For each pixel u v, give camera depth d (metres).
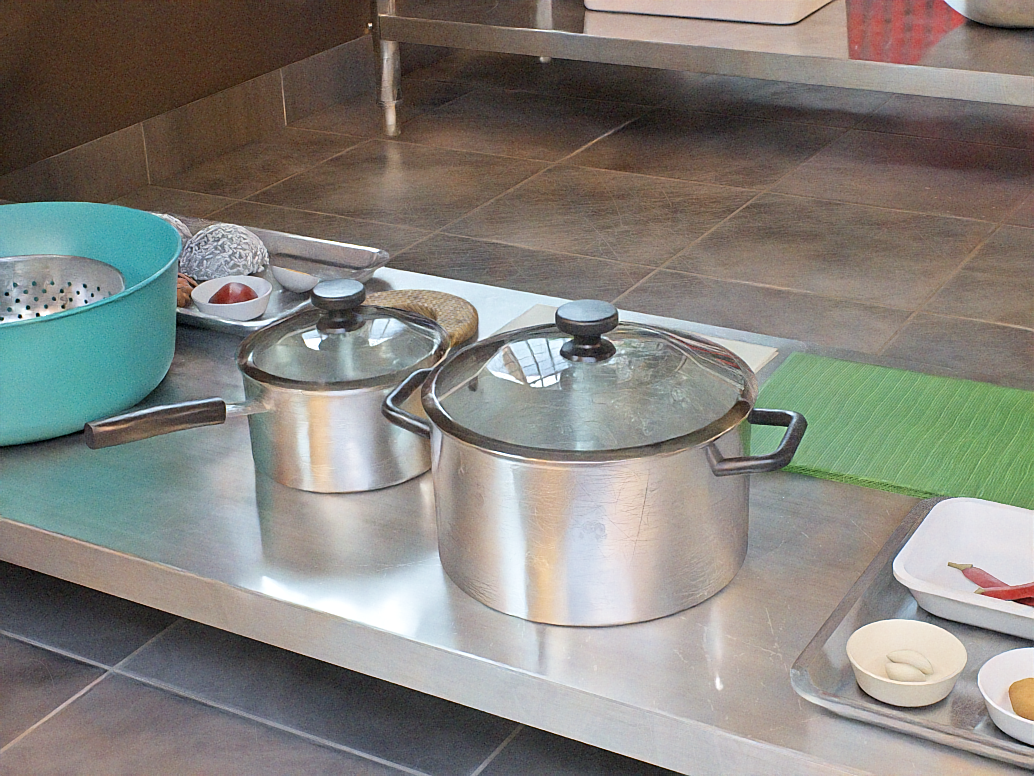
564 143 2.784
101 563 1.249
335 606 1.156
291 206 2.551
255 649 1.479
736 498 1.138
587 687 1.060
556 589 1.109
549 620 1.120
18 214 1.576
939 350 1.988
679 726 1.029
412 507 1.277
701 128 2.829
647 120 2.884
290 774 1.320
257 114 2.866
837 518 1.237
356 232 2.436
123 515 1.284
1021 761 0.948
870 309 2.106
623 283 2.217
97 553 1.247
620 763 1.316
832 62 2.415
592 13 2.723
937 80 2.348
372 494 1.298
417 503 1.282
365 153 2.778
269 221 2.494
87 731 1.381
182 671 1.453
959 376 1.446
